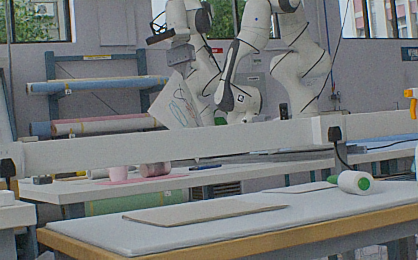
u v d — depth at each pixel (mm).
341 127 1894
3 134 5539
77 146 1548
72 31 6542
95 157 1570
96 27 6563
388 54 8541
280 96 7642
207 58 2935
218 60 7245
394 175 1923
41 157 1504
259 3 2277
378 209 1222
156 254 989
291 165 2228
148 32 6845
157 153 1650
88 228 1291
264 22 2283
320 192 1564
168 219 1253
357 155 2408
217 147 1737
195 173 2265
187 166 2839
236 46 2283
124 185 1965
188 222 1206
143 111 6658
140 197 6088
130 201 6031
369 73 8355
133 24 6699
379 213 1210
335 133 1852
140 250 988
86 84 5941
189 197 7004
